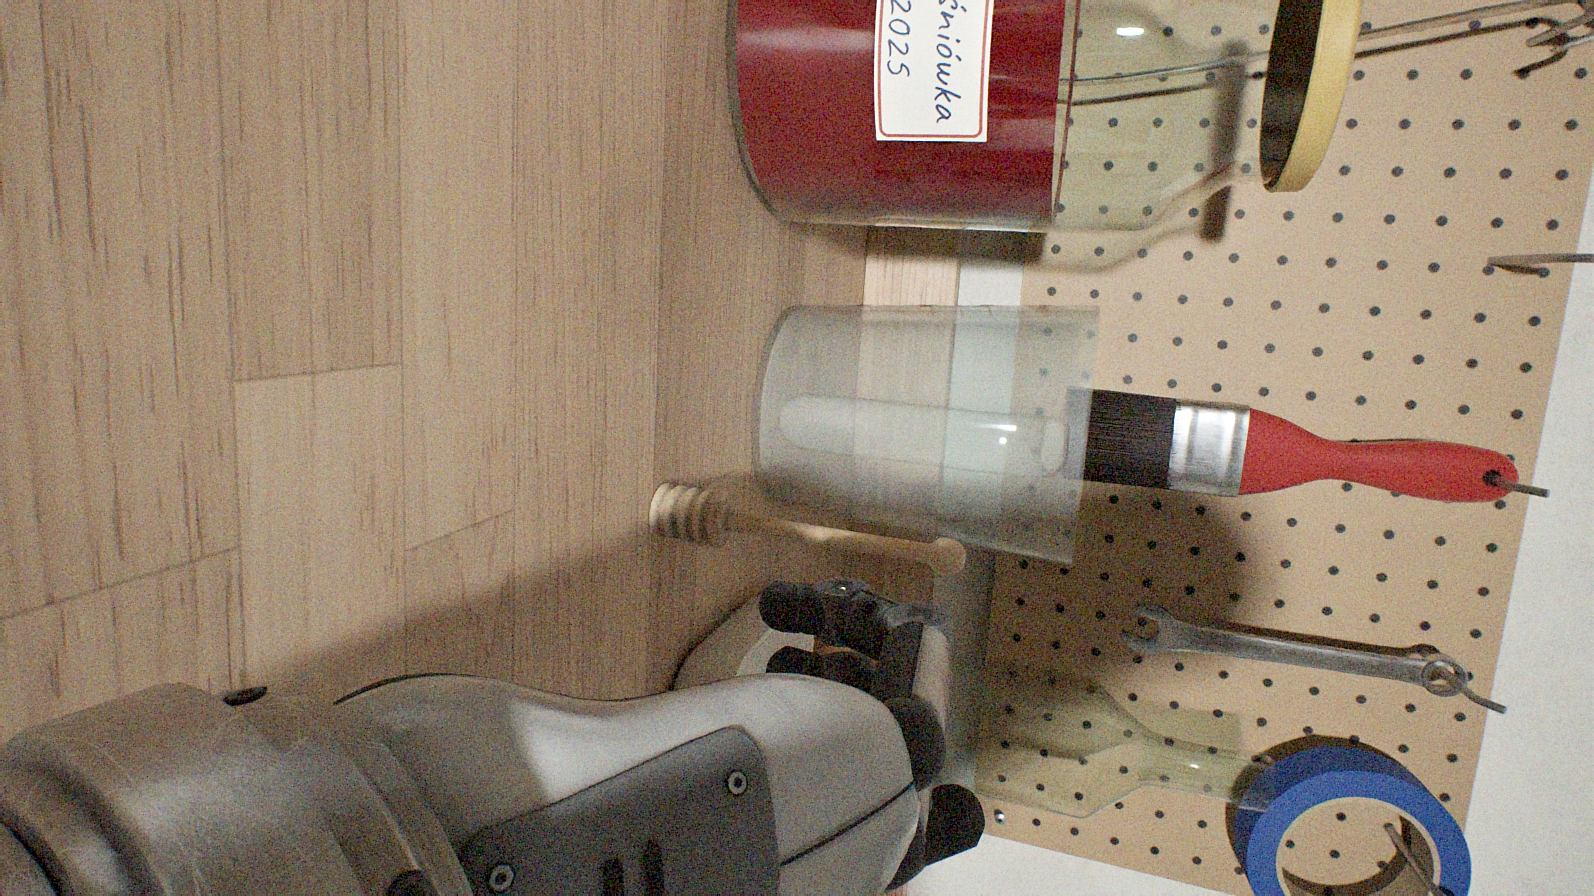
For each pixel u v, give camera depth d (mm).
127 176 133
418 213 191
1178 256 514
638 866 105
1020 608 571
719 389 361
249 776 77
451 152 199
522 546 241
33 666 128
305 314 166
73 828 71
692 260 324
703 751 115
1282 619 522
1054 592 562
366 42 173
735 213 358
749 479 405
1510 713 505
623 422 287
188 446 147
